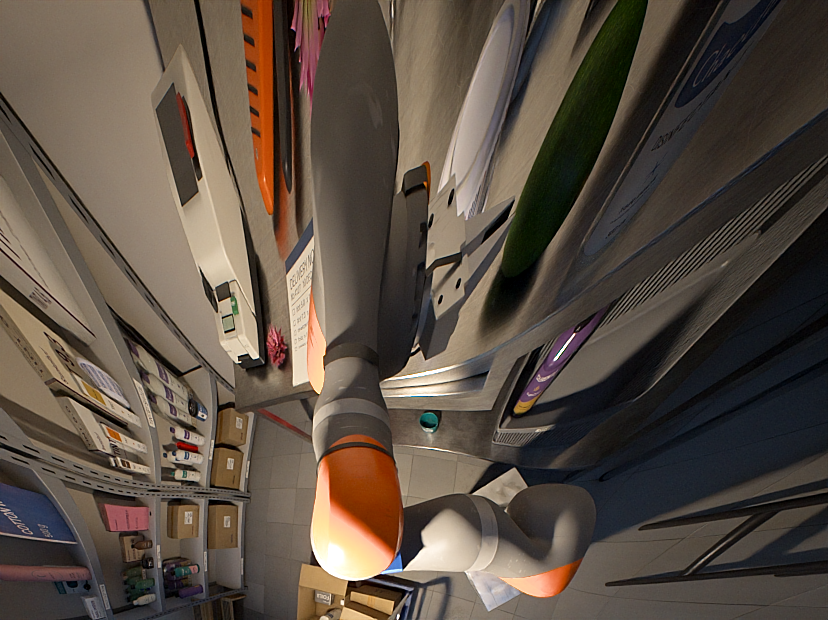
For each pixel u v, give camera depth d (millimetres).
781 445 809
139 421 1001
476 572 757
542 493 304
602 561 980
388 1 440
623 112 370
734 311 692
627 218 362
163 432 1307
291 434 1582
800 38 343
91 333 923
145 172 783
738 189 359
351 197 210
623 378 738
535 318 402
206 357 1135
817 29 341
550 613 1201
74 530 885
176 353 1166
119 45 693
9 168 833
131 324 1127
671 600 947
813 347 777
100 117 763
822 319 552
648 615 982
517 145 398
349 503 231
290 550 1938
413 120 437
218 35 542
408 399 574
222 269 550
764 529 852
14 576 836
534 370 789
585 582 1040
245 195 570
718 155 354
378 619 1203
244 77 533
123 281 1000
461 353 445
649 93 365
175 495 1281
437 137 428
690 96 324
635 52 367
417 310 275
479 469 1146
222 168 528
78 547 954
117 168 803
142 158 770
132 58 694
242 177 566
